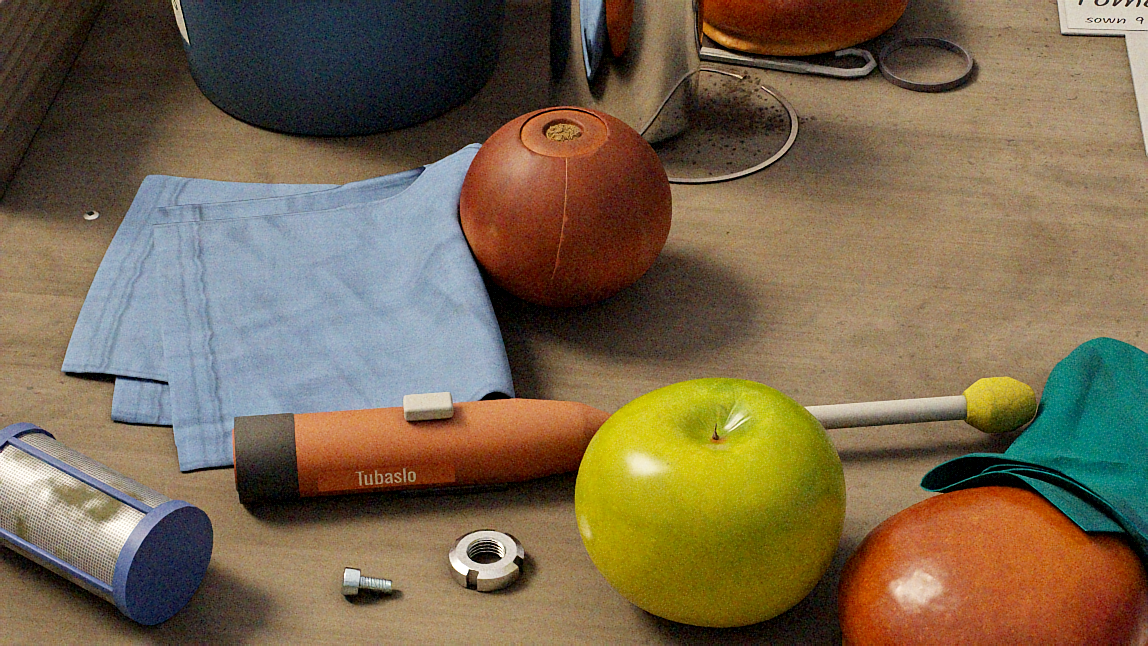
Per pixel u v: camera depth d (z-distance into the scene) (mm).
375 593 1035
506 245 1126
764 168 1249
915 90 1298
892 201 1229
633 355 1145
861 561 988
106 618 1026
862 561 988
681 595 984
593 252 1121
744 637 1015
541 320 1164
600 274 1128
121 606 1003
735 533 968
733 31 1313
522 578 1041
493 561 1048
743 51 1314
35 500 1018
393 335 1142
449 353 1115
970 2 1360
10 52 1229
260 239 1195
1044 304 1170
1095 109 1285
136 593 1002
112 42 1337
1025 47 1328
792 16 1295
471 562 1036
